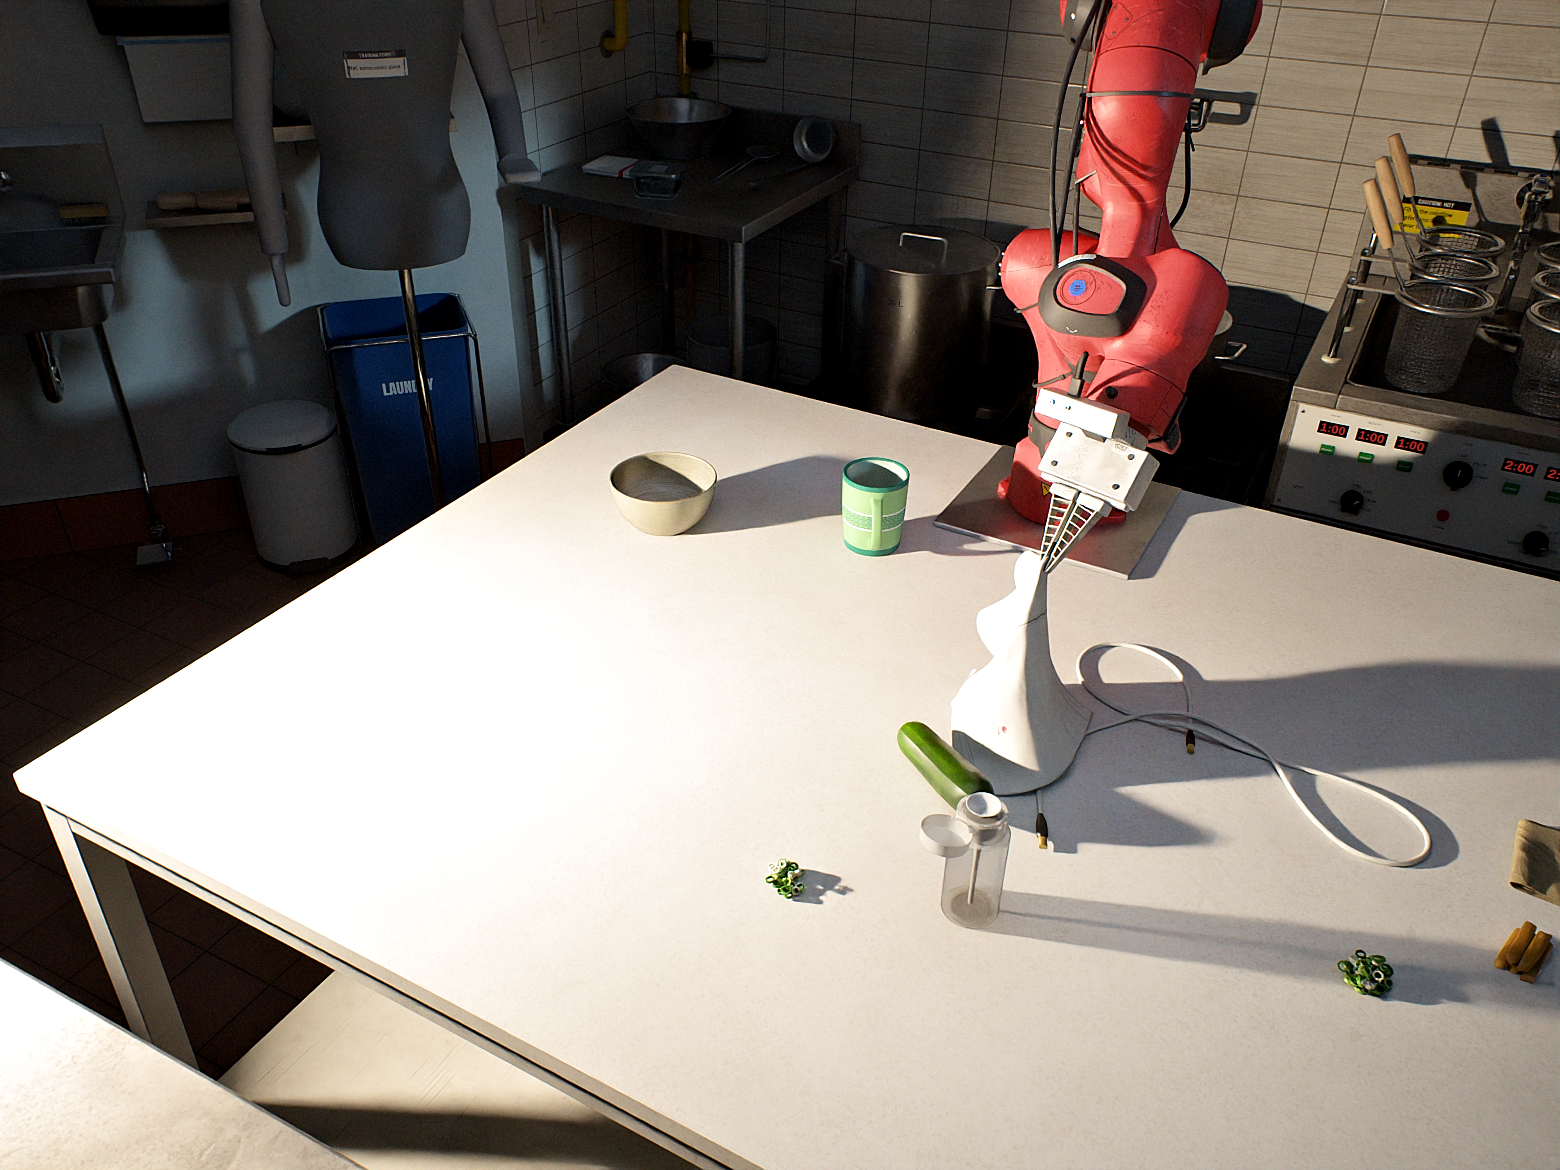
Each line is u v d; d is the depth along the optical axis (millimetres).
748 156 3293
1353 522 2384
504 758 1362
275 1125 975
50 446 3120
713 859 1243
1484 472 2234
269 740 1381
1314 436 2341
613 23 3340
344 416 3323
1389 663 1537
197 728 1396
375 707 1431
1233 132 2911
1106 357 1301
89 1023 1051
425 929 1164
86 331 3011
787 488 1878
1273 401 3070
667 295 3720
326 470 3104
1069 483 1315
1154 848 1267
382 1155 1634
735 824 1284
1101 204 1577
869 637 1562
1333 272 2953
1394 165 2541
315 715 1418
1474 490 2256
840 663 1516
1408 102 2726
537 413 3503
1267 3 2760
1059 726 1354
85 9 2688
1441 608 1639
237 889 1203
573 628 1567
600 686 1470
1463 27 2621
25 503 3167
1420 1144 1004
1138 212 1403
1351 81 2756
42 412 3073
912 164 3306
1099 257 1306
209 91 2768
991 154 3196
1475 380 2741
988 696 1341
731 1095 1026
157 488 3253
